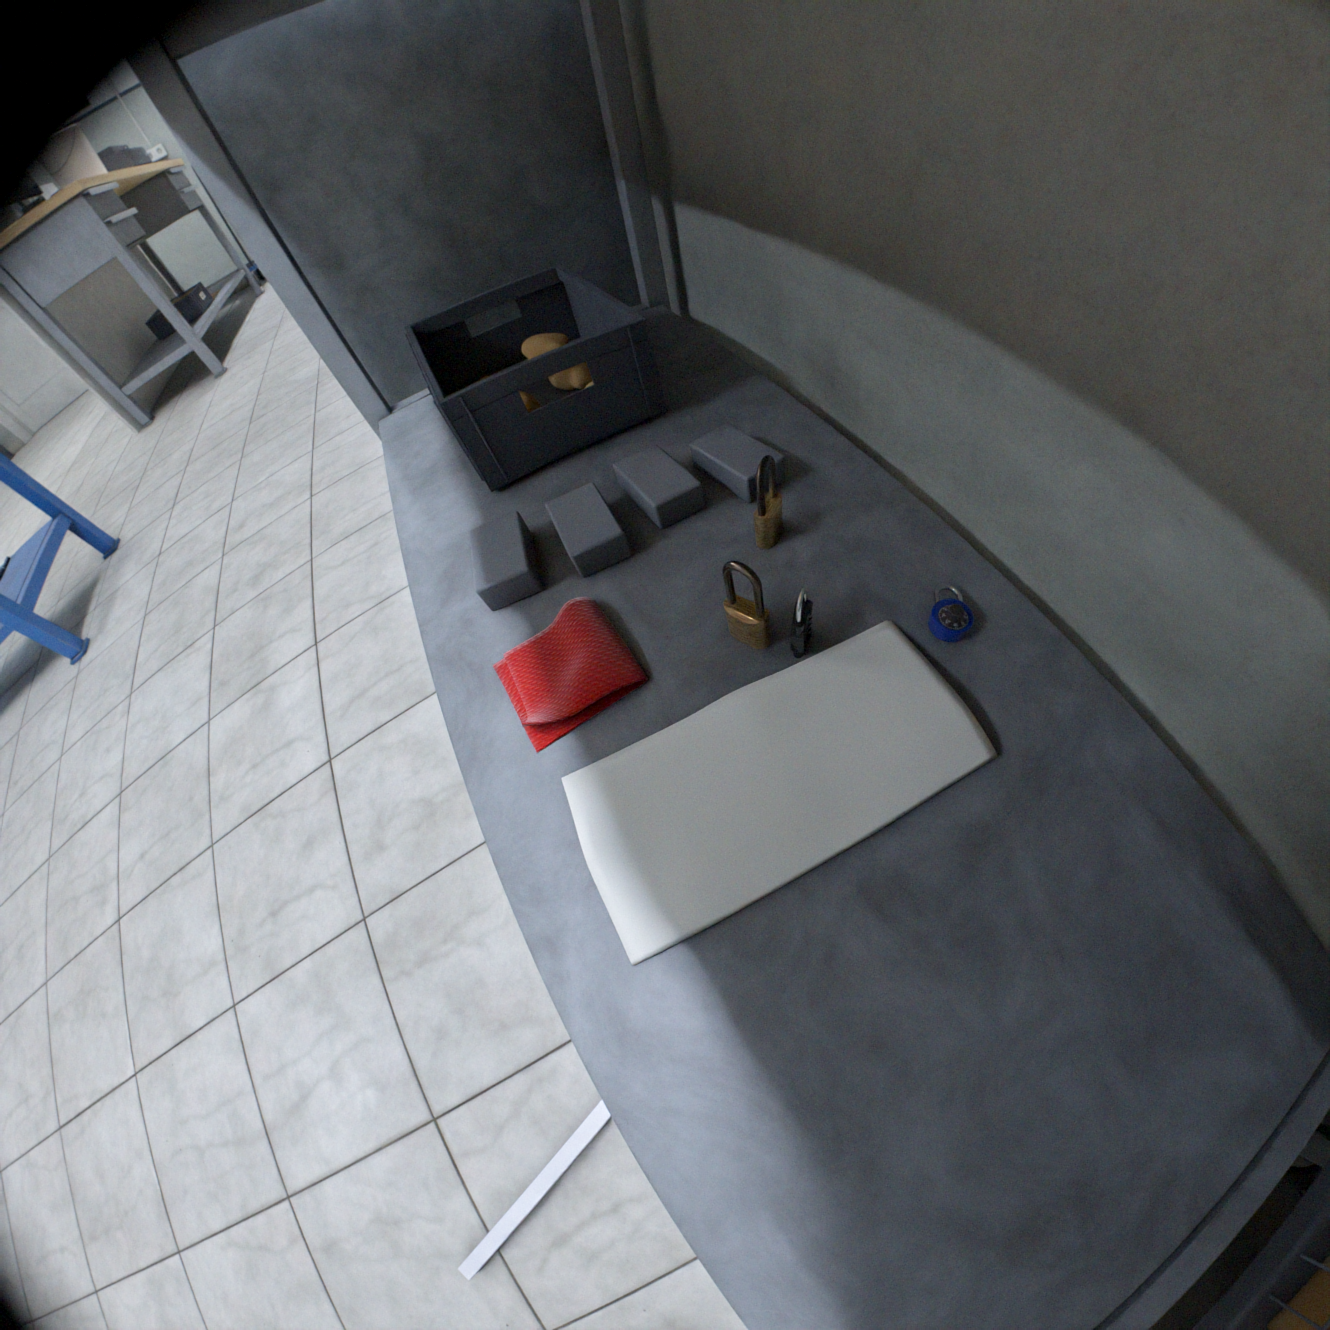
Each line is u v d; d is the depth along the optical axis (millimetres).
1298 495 280
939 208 371
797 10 294
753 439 577
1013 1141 320
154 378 1428
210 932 535
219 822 606
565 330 747
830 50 312
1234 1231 275
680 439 640
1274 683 373
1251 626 369
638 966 374
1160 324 293
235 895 561
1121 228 267
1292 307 212
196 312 1391
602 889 384
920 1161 317
